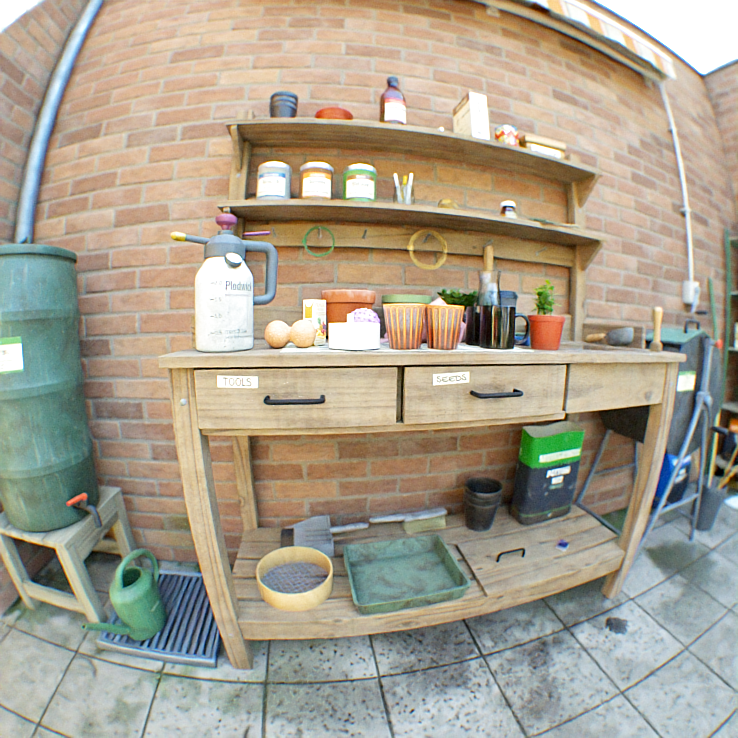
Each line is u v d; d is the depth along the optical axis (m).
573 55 1.114
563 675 0.651
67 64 0.702
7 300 0.568
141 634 0.686
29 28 0.437
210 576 0.651
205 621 0.860
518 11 0.992
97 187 0.902
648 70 1.118
